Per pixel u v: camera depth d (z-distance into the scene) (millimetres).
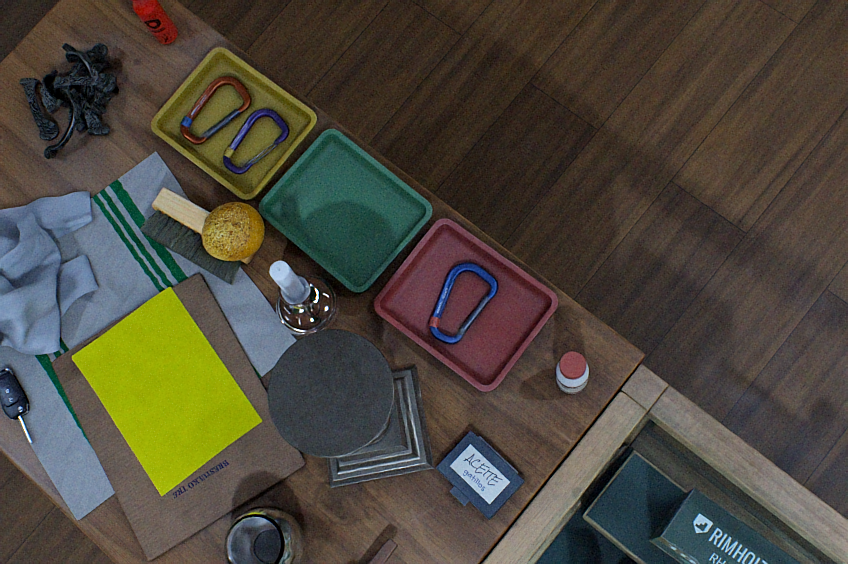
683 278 2180
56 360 1318
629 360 1233
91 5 1453
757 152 2229
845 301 2126
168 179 1367
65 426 1299
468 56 2372
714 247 2189
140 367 1298
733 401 2103
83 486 1276
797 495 1172
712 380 2119
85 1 1456
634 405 1220
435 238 1292
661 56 2313
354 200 1325
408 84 2374
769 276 2158
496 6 2396
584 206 2247
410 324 1274
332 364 1019
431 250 1294
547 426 1225
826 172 2199
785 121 2239
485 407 1240
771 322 2134
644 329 2163
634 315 2173
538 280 1272
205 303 1313
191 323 1306
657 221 2218
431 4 2418
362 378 1012
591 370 1235
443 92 2358
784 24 2295
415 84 2371
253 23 2465
